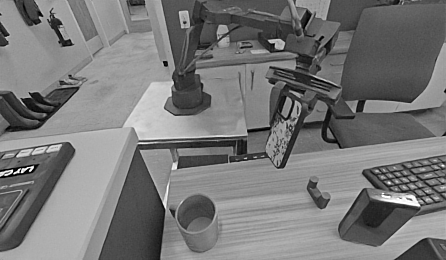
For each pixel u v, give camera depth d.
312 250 0.395
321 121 1.856
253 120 1.662
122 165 0.329
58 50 3.025
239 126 0.709
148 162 1.615
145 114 0.813
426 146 0.595
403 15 0.895
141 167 0.416
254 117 1.643
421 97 1.704
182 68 0.658
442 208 0.430
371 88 1.043
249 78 1.421
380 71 1.004
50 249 0.219
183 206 0.402
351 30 1.674
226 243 0.416
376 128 1.023
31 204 0.242
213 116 0.770
